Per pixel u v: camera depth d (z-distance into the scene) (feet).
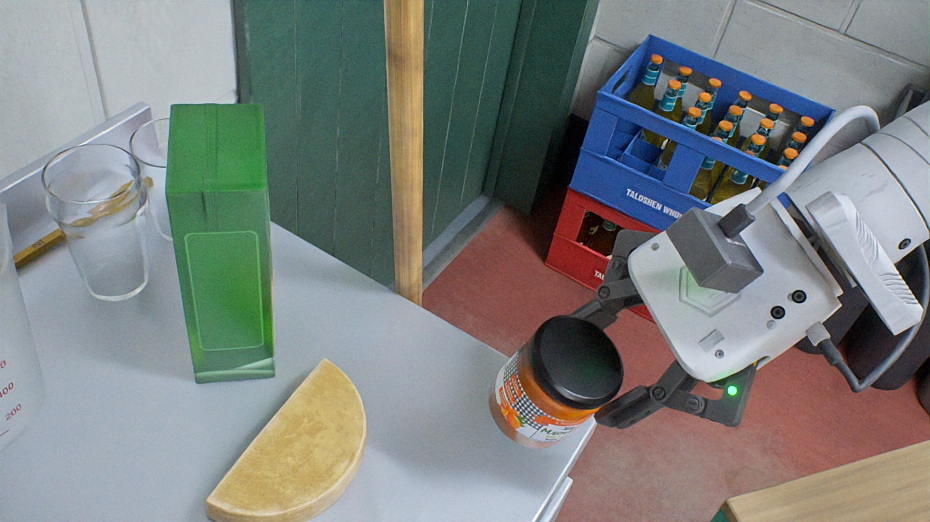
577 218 6.249
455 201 6.709
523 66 6.265
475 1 5.225
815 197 1.584
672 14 5.995
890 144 1.553
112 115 2.439
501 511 1.947
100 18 2.233
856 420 6.082
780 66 5.801
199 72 2.679
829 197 1.438
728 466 5.642
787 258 1.611
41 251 2.269
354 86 4.413
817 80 5.721
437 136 5.734
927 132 1.520
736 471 5.620
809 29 5.553
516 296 6.451
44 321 2.132
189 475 1.897
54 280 2.227
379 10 4.265
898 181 1.529
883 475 2.368
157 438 1.950
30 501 1.803
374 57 4.452
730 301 1.643
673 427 5.802
